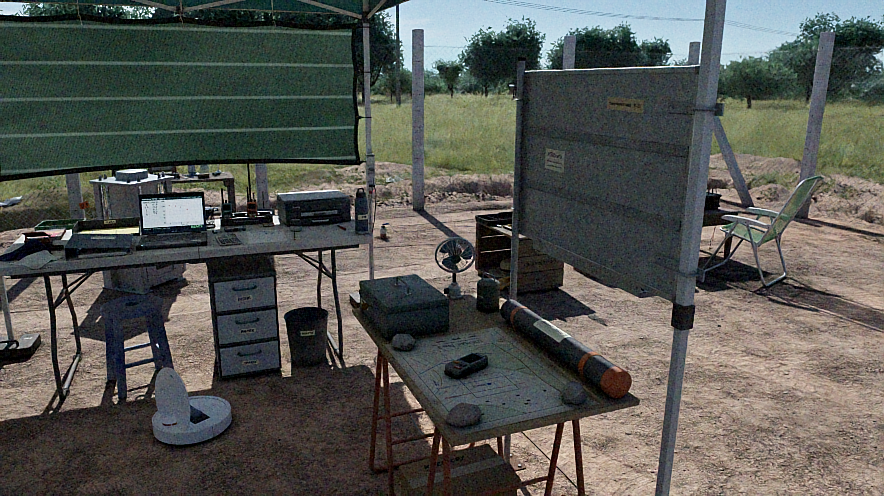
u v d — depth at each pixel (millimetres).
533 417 1601
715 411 3053
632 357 3665
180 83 3641
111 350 3273
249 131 3844
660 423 2944
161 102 3619
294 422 2938
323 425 2914
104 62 3477
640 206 1720
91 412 3004
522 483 2035
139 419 2947
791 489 2451
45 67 3375
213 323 3397
